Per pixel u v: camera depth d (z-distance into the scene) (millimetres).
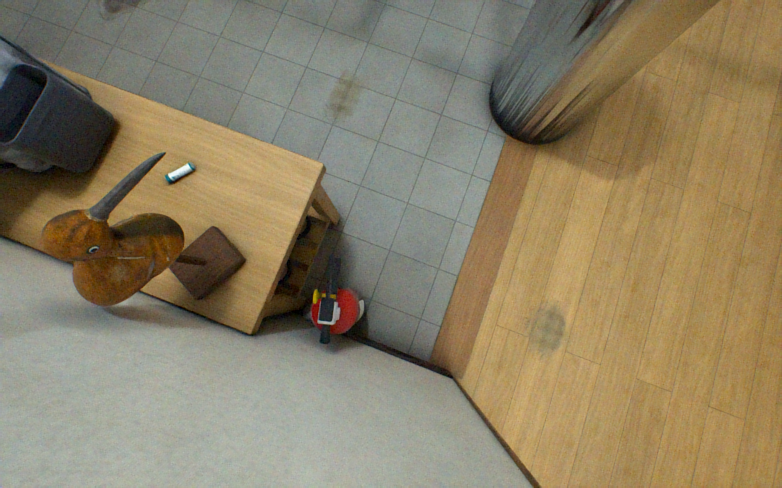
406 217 1061
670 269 1040
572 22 676
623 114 1118
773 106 1124
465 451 450
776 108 1123
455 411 622
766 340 1009
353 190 1074
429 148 1097
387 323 1012
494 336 1007
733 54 1153
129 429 247
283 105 1117
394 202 1069
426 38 1157
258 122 1108
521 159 1089
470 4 1178
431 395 670
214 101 1118
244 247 614
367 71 1137
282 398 397
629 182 1082
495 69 1140
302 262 913
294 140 1099
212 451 258
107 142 643
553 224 1060
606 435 967
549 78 817
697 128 1111
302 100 1120
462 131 1106
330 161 1088
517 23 1167
